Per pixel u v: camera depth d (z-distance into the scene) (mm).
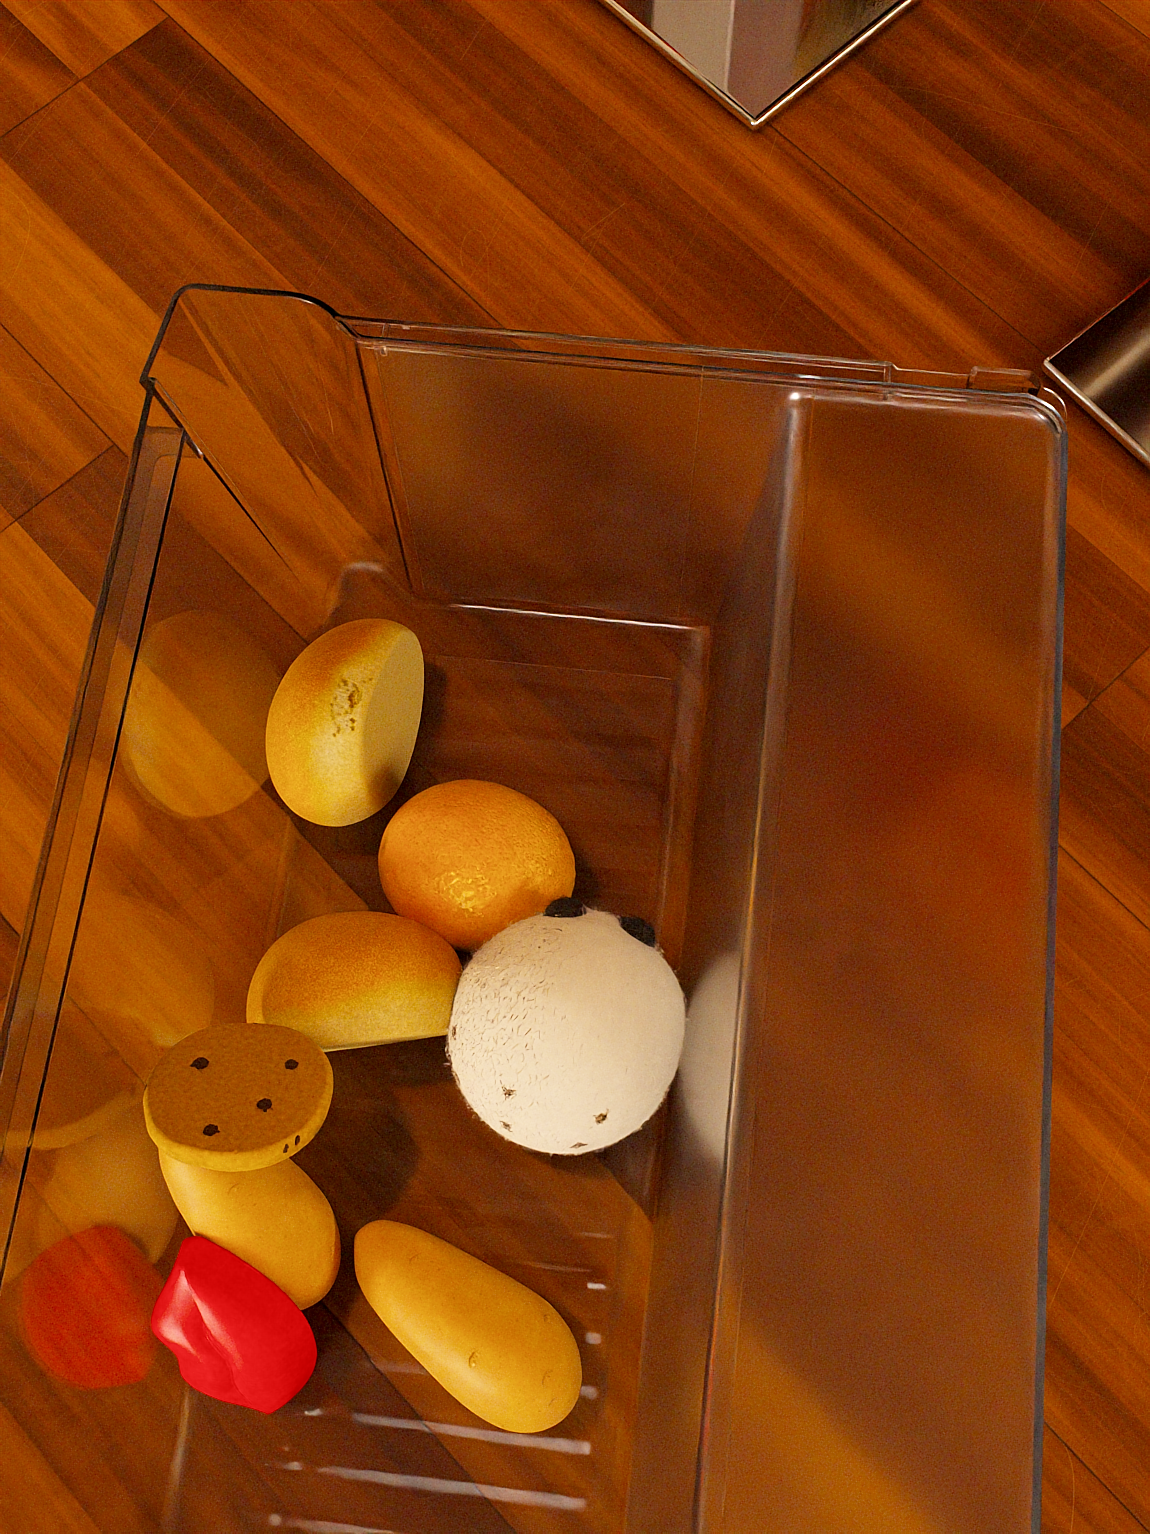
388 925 674
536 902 700
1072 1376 693
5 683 807
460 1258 672
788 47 903
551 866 703
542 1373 640
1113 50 910
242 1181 642
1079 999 744
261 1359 644
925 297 863
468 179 894
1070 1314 701
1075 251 869
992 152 891
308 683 708
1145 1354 695
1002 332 855
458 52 921
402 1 934
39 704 803
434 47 923
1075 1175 719
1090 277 864
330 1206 690
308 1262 662
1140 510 820
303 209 891
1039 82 904
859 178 888
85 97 918
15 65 927
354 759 704
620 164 894
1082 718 786
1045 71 907
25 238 889
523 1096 646
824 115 901
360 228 886
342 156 901
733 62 901
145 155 905
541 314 866
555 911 679
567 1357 649
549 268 875
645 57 917
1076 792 775
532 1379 639
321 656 718
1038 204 879
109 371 862
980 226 876
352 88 915
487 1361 641
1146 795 773
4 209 896
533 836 700
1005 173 886
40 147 908
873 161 891
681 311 864
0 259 885
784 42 904
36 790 789
